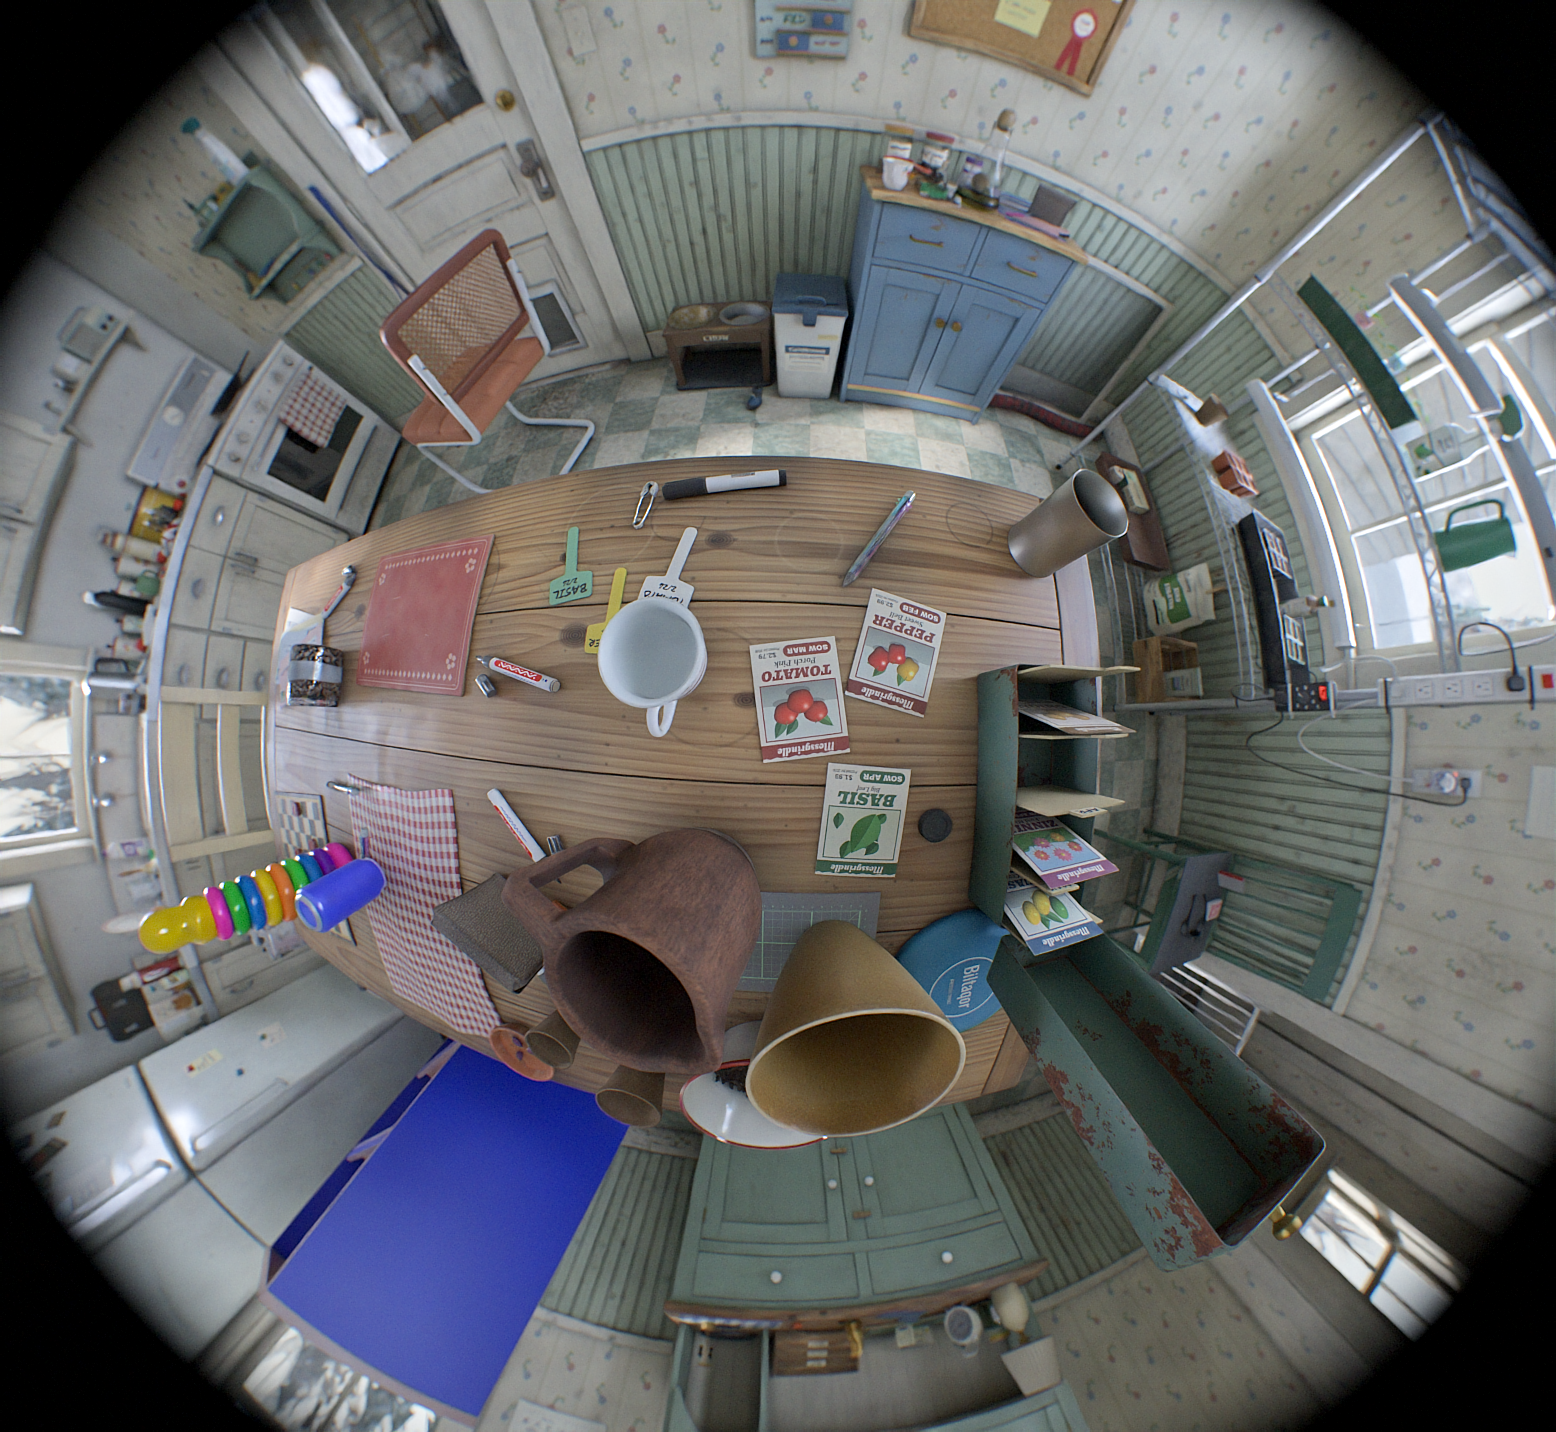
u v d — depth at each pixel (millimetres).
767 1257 331
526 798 306
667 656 299
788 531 319
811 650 313
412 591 306
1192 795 882
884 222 396
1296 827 445
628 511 318
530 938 248
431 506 1074
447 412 602
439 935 293
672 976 210
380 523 1068
